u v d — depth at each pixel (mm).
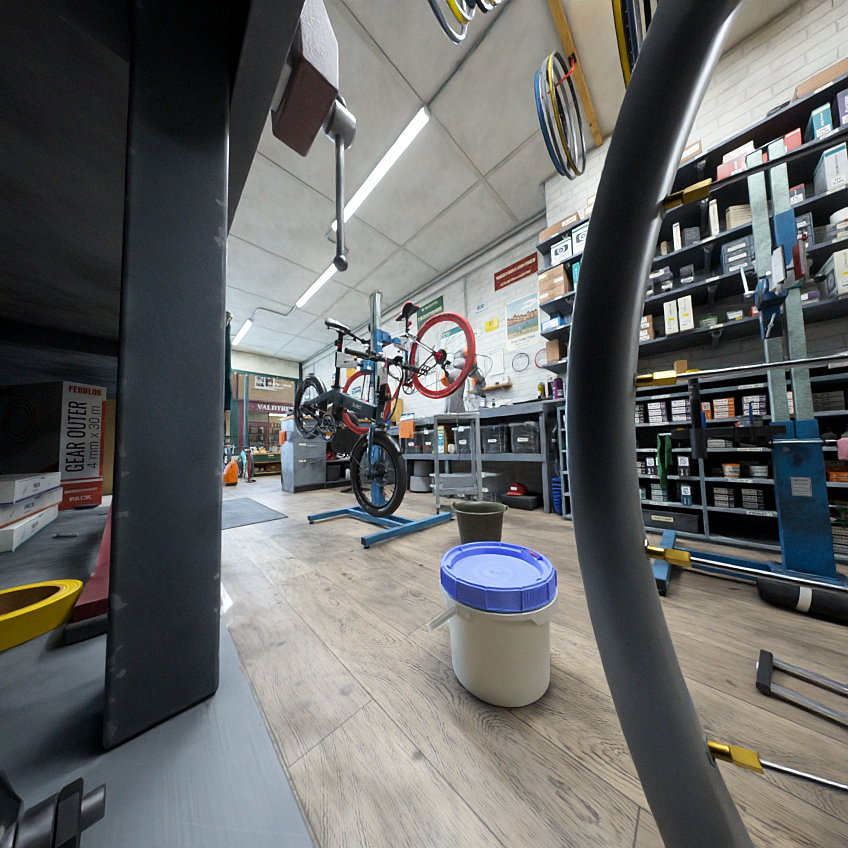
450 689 658
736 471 1484
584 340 98
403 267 3797
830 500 1370
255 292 4295
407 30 1639
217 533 160
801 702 586
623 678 89
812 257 1374
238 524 2196
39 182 304
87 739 133
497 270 3356
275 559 1477
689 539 1592
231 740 131
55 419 702
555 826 418
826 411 1351
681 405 1618
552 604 632
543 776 481
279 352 6940
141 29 149
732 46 1744
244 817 103
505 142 2262
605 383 94
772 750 511
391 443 1598
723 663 712
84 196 322
